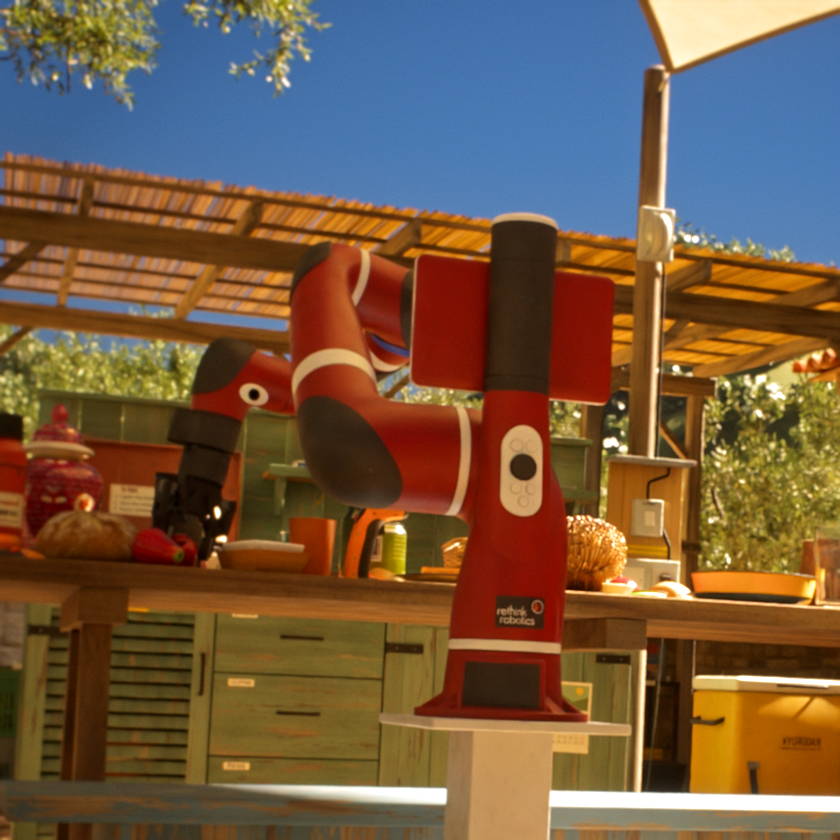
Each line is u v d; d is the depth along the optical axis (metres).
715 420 24.333
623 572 5.703
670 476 5.832
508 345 2.089
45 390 5.234
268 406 2.768
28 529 2.976
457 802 2.072
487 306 2.131
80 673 2.641
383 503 2.114
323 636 4.991
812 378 11.944
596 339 2.177
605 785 5.266
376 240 7.923
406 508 2.137
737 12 4.957
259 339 10.308
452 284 2.118
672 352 11.054
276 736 4.933
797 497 25.140
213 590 2.559
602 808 2.301
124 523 2.715
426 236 7.847
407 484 2.099
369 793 2.337
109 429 5.329
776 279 8.341
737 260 7.930
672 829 2.337
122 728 4.919
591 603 2.758
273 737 4.930
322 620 4.993
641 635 2.827
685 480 11.245
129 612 4.821
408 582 2.659
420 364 2.102
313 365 2.177
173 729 5.352
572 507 5.726
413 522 5.638
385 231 7.796
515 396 2.082
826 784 5.640
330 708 4.989
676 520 5.832
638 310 5.873
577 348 2.168
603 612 2.764
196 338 10.183
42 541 2.668
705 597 2.985
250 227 7.305
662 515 5.778
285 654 4.952
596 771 5.259
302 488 5.521
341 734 4.996
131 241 7.334
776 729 5.589
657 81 5.917
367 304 2.408
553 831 2.409
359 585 2.633
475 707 2.022
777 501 22.862
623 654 5.299
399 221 7.430
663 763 8.952
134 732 4.815
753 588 3.340
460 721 1.953
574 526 2.816
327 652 4.993
